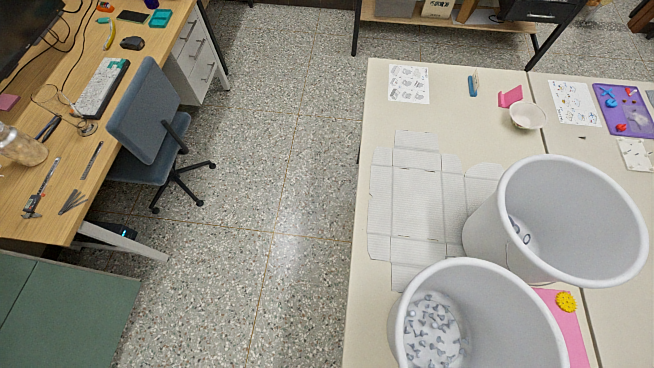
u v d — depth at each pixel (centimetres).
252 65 225.4
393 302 77.4
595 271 60.4
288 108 206.5
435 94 109.6
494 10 228.2
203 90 175.4
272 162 186.8
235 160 187.5
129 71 120.7
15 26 102.0
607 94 109.2
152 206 166.0
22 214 92.7
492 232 65.6
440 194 91.0
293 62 226.8
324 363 137.8
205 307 148.7
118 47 127.1
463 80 112.8
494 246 66.4
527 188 75.5
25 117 110.0
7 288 85.2
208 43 174.9
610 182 62.0
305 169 184.5
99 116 108.9
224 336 142.8
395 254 82.7
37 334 95.7
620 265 56.7
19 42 103.7
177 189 178.3
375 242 84.2
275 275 155.7
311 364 137.6
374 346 72.8
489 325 65.9
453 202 89.8
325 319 146.2
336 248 162.1
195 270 156.9
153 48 126.8
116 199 175.4
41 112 111.1
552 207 75.5
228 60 227.9
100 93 111.5
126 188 178.7
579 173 65.3
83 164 100.9
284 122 201.0
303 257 159.9
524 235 84.9
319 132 197.2
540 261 54.4
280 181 180.7
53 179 98.3
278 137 195.4
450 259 54.8
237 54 230.9
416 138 100.4
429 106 107.1
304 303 149.5
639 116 103.1
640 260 54.6
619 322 75.2
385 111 106.1
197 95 169.2
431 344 71.5
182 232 166.2
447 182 92.8
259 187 178.9
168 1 141.5
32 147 96.8
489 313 64.9
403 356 47.9
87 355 117.2
